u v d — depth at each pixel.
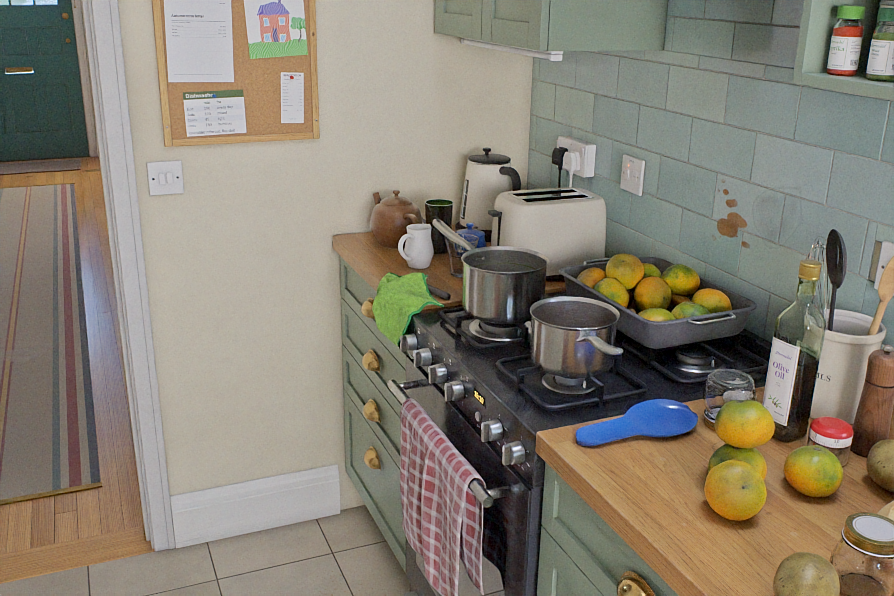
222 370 2.477
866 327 1.483
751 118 1.746
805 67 1.357
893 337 1.492
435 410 1.832
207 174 2.283
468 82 2.484
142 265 2.276
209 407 2.498
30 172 7.261
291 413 2.606
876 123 1.472
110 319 4.261
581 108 2.327
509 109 2.561
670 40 1.951
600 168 2.277
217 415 2.515
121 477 2.937
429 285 2.032
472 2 2.154
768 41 1.678
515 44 1.959
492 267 1.900
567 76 2.373
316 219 2.440
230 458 2.576
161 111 2.183
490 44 2.203
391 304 1.978
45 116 7.693
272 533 2.661
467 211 2.427
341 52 2.316
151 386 2.392
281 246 2.426
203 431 2.515
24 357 3.811
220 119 2.238
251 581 2.449
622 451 1.363
